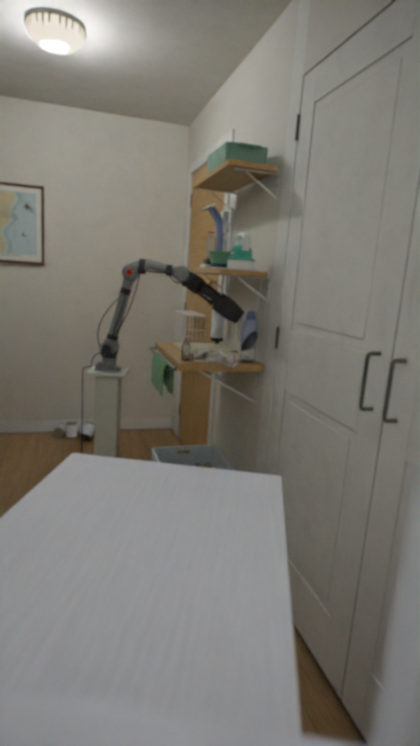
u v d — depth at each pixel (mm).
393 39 1242
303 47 1726
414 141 1162
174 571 842
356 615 1384
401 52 1219
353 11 1416
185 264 3481
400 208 1210
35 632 681
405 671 245
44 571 817
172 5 1909
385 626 1263
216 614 743
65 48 2140
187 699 591
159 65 2473
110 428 2129
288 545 1826
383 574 1265
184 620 725
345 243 1457
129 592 779
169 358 2126
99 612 729
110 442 2143
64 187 3316
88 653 650
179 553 897
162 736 291
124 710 306
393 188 1238
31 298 3415
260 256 2111
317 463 1614
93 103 3118
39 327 3473
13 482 2775
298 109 1761
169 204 3542
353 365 1409
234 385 2440
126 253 3532
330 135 1548
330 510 1530
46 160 3248
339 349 1484
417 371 1146
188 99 2926
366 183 1354
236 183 2176
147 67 2508
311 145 1680
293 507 1787
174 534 961
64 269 3434
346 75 1457
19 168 3213
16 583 782
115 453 2155
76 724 295
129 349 3697
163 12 1966
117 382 2085
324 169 1583
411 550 252
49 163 3257
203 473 1266
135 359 3727
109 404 2105
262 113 2101
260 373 2101
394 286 1231
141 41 2228
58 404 3635
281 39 1912
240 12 1925
